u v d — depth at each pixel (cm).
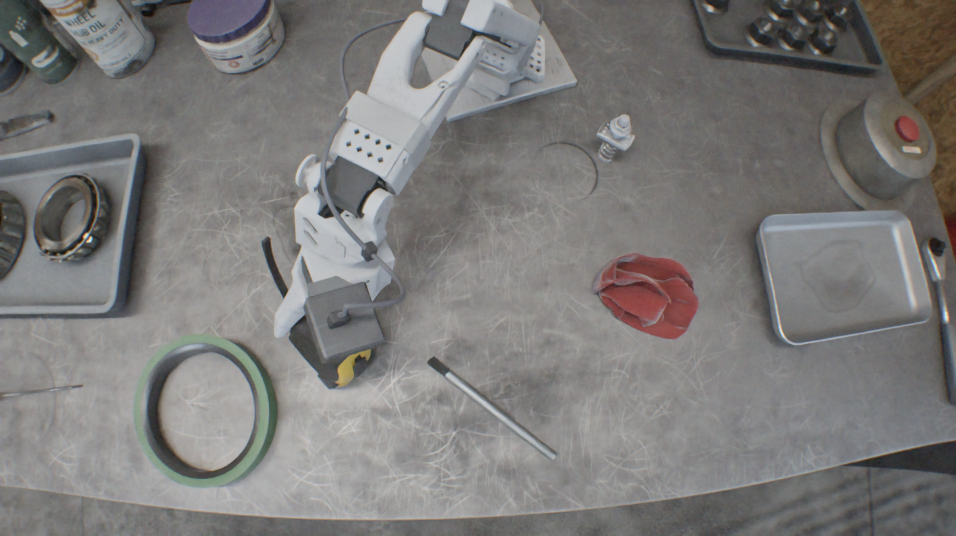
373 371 50.6
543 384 50.4
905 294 51.5
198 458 48.0
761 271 53.5
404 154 33.9
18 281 52.4
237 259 53.6
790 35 59.6
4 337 50.9
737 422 49.2
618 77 59.9
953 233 75.2
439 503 47.3
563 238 54.3
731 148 57.5
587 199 55.5
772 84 60.3
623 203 55.5
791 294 51.6
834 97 60.2
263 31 55.9
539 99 58.9
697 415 49.4
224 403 49.6
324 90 59.2
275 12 57.0
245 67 58.8
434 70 58.5
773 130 58.4
